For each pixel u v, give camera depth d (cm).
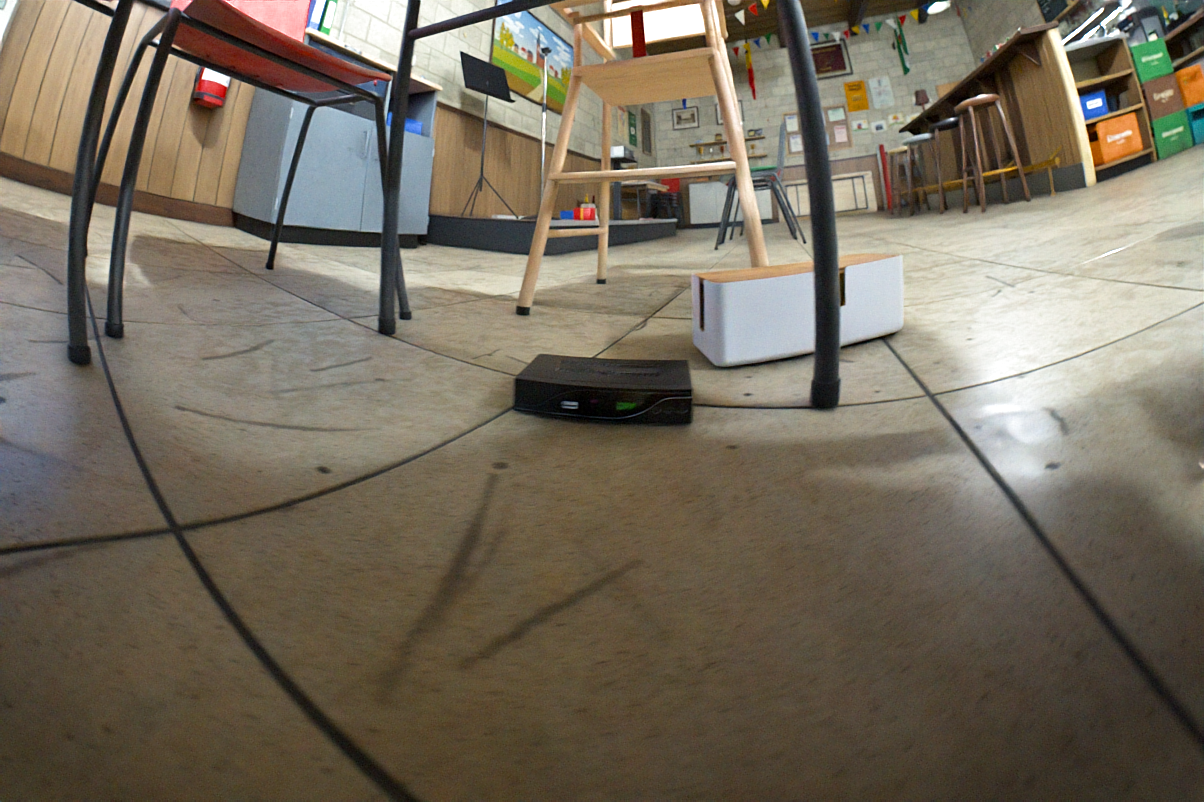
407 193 204.4
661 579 10.5
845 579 7.2
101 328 24.0
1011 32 436.4
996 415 14.2
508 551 13.1
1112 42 131.5
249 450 17.1
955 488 9.7
